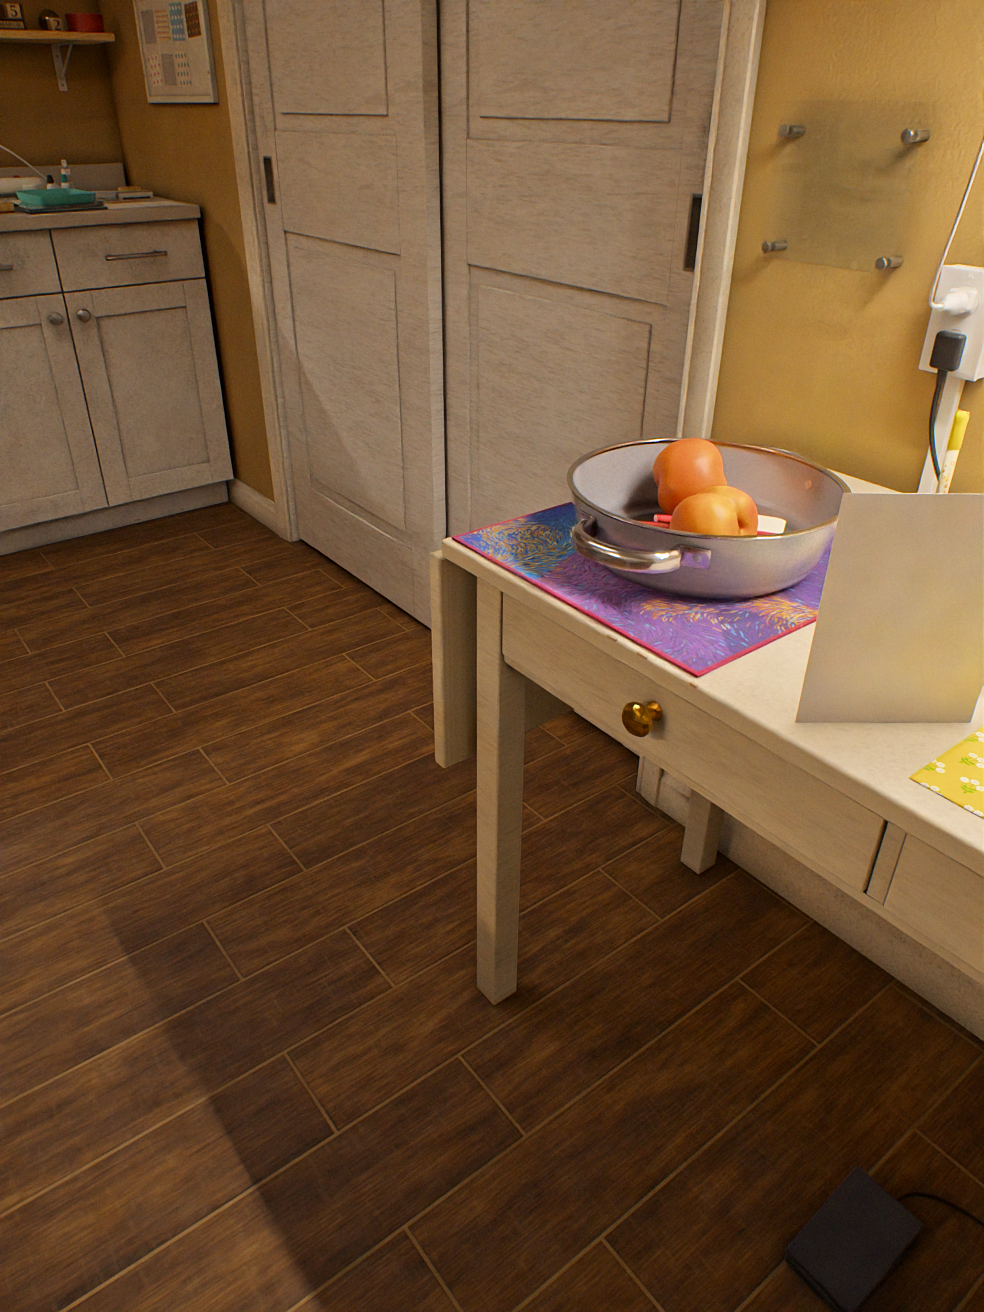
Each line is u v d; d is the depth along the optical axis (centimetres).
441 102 174.1
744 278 126.4
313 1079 126.7
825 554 98.5
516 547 99.6
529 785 181.7
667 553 82.6
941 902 67.5
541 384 176.8
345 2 181.2
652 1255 107.4
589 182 151.3
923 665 69.7
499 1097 124.6
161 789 179.9
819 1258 104.1
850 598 66.8
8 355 244.9
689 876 160.6
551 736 195.8
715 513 89.4
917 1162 116.9
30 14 264.8
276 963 144.0
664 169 138.7
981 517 63.6
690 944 147.6
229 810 174.8
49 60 272.2
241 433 287.2
